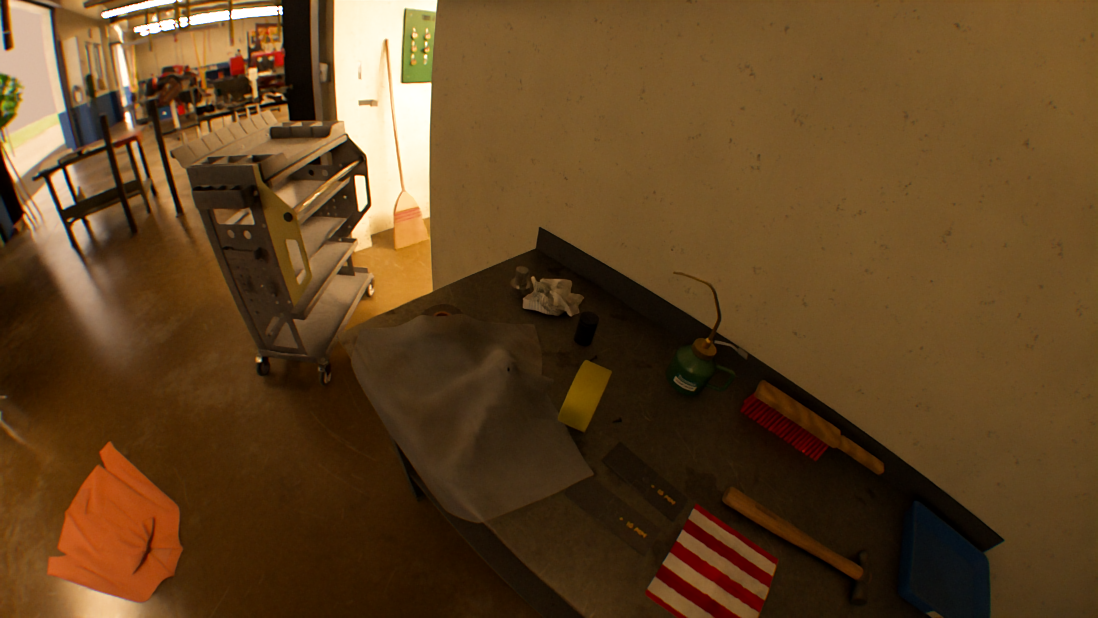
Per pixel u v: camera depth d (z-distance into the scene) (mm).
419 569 966
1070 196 178
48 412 712
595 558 408
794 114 463
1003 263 298
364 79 1781
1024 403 301
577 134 766
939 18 236
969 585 319
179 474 903
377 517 1067
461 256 1312
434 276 1536
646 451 555
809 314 580
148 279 1612
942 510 448
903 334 461
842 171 449
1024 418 302
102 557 505
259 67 6229
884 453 533
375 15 1568
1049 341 253
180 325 1435
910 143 354
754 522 468
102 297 1360
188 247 1962
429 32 1873
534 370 646
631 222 773
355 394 1441
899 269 436
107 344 1153
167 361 1246
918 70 298
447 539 1069
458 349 628
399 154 2114
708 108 556
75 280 1359
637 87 624
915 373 460
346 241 1732
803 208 519
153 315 1418
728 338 722
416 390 567
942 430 437
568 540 424
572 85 715
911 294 432
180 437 1012
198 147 845
